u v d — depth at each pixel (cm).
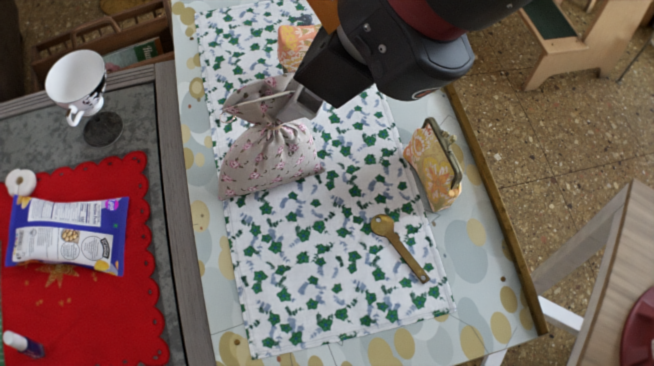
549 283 100.6
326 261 59.2
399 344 55.2
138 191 71.8
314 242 60.2
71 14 169.4
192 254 68.2
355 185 63.8
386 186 63.9
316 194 63.0
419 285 58.3
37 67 117.9
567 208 141.7
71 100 68.4
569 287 130.6
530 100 158.9
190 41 73.6
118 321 63.2
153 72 82.0
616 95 163.3
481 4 29.5
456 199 63.6
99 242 66.3
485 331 56.1
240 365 53.4
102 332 62.3
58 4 172.1
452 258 60.1
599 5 186.1
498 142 150.7
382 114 68.8
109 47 124.4
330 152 65.7
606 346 57.9
